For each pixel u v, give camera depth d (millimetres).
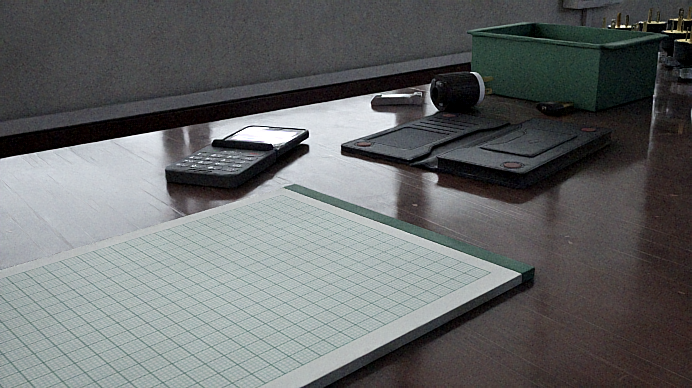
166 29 1475
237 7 1554
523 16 2075
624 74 806
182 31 1495
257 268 422
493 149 615
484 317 376
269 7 1598
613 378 323
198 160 609
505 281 401
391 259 430
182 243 459
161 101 1489
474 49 889
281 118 790
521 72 846
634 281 411
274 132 694
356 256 435
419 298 384
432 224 497
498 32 914
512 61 851
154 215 523
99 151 682
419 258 431
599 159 628
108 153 675
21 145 1354
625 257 441
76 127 1406
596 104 784
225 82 1580
